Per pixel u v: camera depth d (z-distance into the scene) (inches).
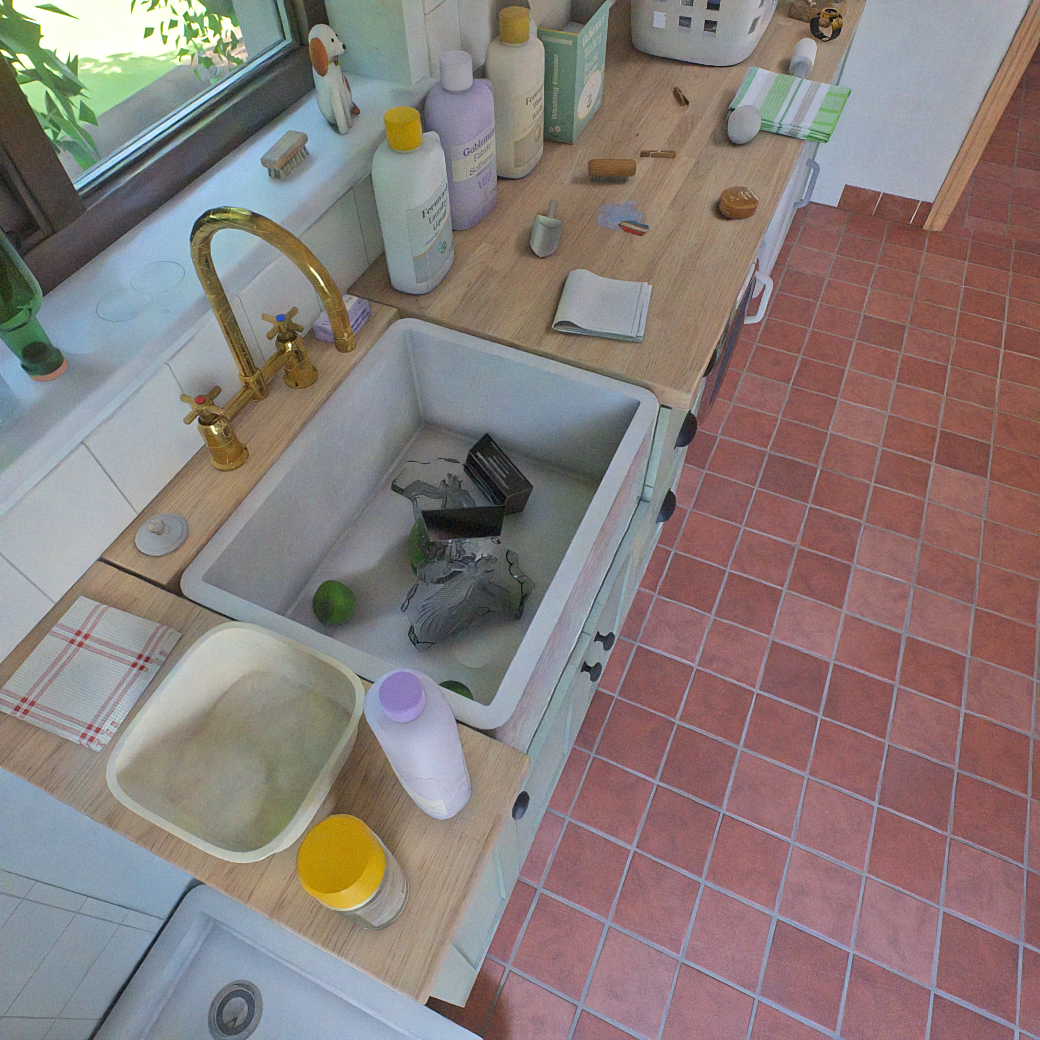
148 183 39.75
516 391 48.37
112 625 34.79
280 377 45.03
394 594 46.88
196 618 35.40
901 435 89.41
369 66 49.42
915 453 87.72
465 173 50.34
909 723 68.59
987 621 74.66
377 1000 52.66
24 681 33.20
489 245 52.76
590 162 56.63
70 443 33.80
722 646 73.30
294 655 31.27
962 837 62.74
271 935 55.08
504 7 56.40
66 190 35.66
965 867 61.38
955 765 66.34
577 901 60.15
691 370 45.11
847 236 113.25
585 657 48.15
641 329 46.86
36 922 42.33
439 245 48.18
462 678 43.53
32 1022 45.09
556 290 49.73
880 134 107.45
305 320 46.58
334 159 43.74
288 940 54.88
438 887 28.49
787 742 67.63
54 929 44.03
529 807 47.51
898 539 80.58
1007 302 103.93
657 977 57.03
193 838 26.38
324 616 43.43
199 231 32.20
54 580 35.25
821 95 61.79
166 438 38.90
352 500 49.26
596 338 46.88
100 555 37.77
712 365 50.83
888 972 57.11
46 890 42.20
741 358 97.53
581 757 66.99
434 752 23.57
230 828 29.72
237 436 42.23
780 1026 55.18
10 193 34.05
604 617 54.11
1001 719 68.73
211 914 55.93
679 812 64.13
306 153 43.87
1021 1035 54.73
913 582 77.49
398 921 27.83
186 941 55.56
